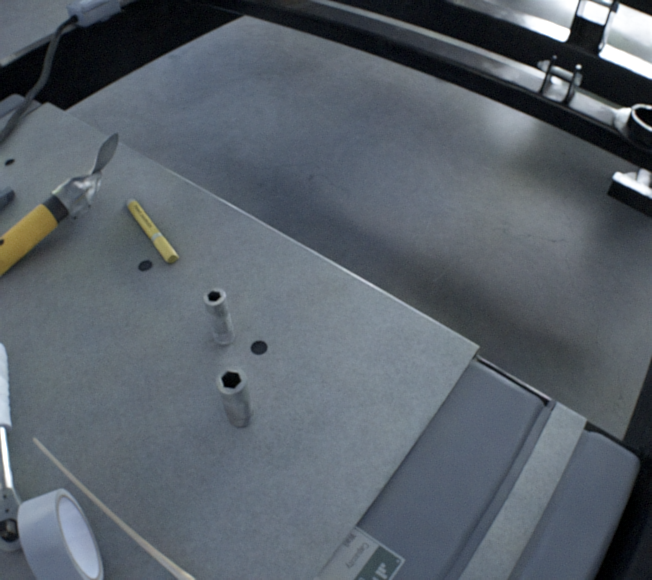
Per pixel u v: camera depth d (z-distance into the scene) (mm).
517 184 1637
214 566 432
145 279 645
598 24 1078
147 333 593
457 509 474
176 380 555
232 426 523
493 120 1871
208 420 526
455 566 441
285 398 544
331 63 2128
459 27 1238
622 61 1050
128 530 433
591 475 489
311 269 657
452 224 1515
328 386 554
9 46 2419
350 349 583
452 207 1561
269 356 577
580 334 1269
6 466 464
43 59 1103
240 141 1768
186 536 449
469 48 2259
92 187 707
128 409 531
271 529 456
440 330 600
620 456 501
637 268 1413
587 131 804
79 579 360
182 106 1921
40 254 672
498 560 440
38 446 471
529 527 459
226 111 1891
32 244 657
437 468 501
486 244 1466
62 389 543
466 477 494
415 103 1930
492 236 1486
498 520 465
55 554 353
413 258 1430
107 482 478
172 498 472
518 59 1195
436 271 1401
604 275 1395
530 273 1398
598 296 1347
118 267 658
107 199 742
